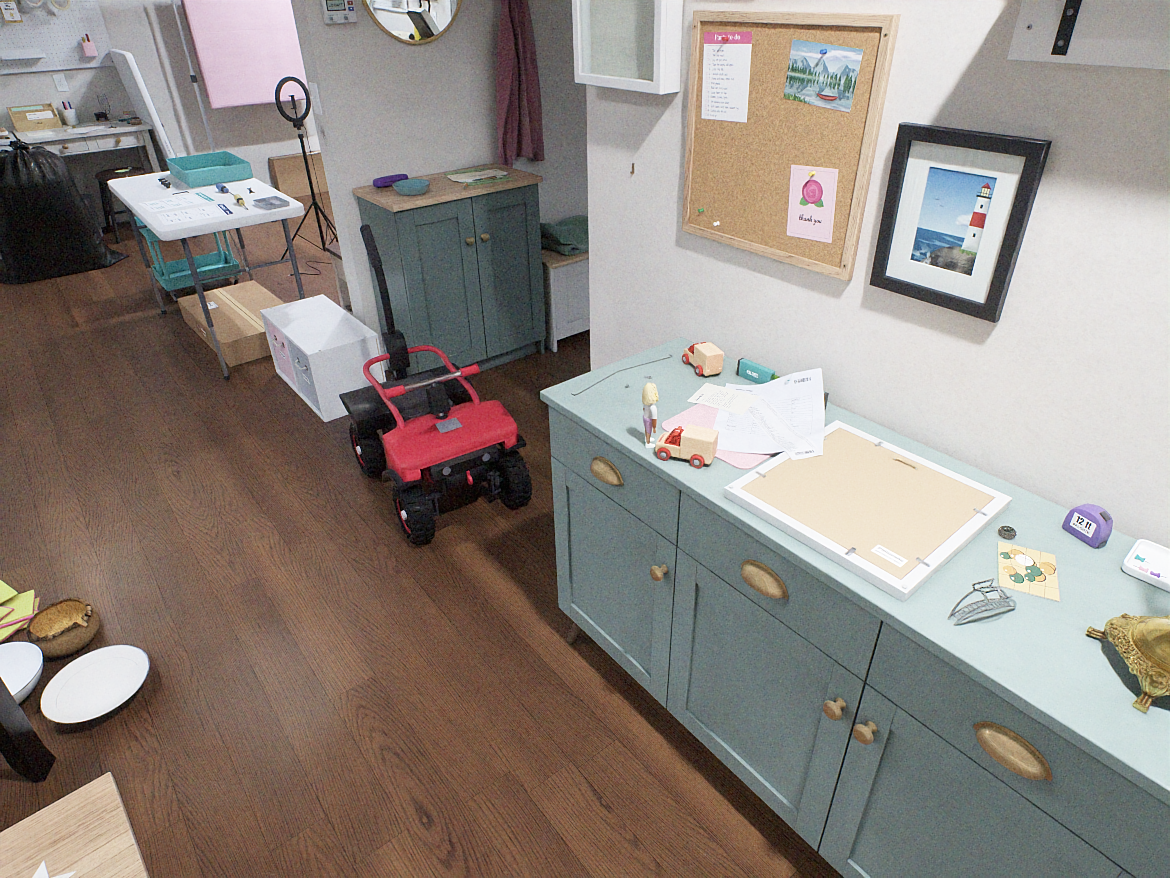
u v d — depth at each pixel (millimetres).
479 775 1713
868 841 1306
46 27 5021
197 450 2933
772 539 1200
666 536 1464
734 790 1669
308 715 1862
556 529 1844
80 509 2616
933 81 1201
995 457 1340
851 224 1387
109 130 5072
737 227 1614
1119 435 1164
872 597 1082
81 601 2074
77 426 3112
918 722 1102
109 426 3107
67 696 1887
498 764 1736
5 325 4063
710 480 1339
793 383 1568
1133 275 1075
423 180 2991
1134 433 1146
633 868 1527
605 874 1518
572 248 3490
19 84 5070
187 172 3571
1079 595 1077
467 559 2351
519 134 3362
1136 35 960
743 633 1386
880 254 1357
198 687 1943
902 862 1253
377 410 2573
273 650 2046
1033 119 1107
